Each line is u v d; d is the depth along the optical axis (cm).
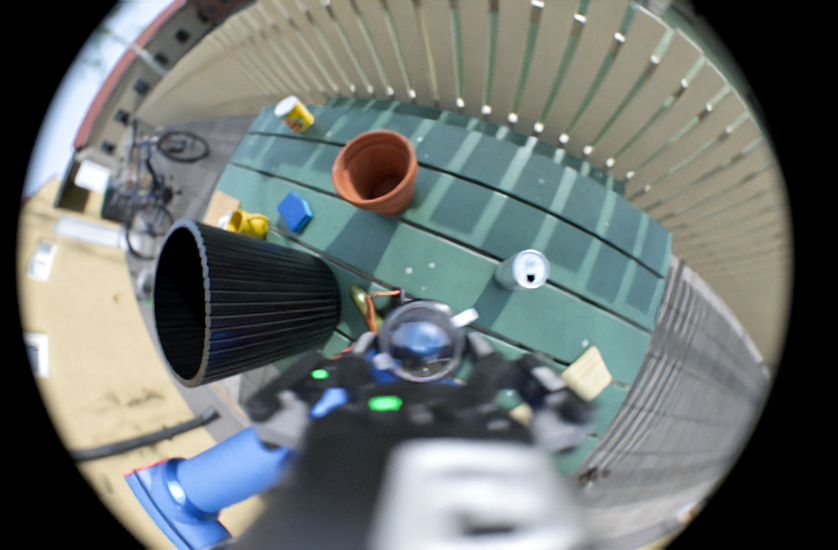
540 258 28.8
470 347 14.3
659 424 64.7
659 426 64.1
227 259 22.6
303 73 94.3
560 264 40.5
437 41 56.1
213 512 9.2
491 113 83.5
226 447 16.2
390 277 47.7
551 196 42.5
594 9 17.8
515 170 44.9
